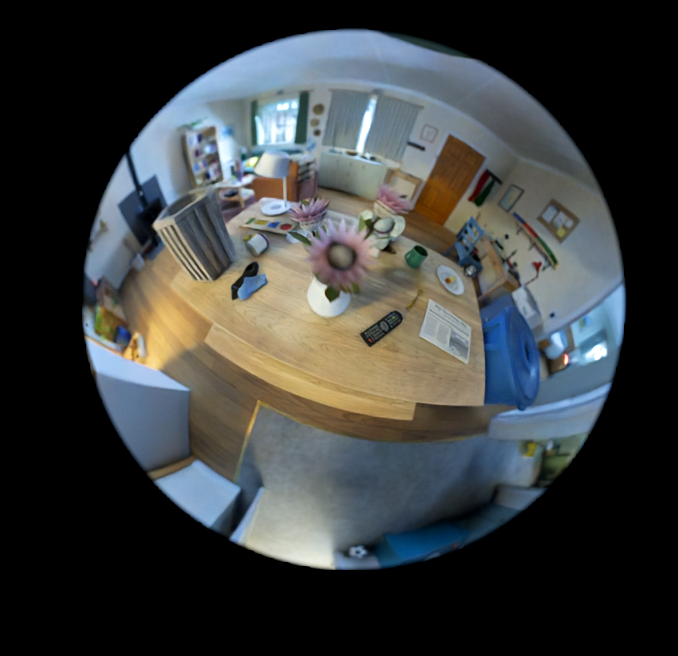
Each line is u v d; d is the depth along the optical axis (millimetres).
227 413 690
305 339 443
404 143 1777
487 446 790
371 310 544
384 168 2126
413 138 1678
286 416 825
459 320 611
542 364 1674
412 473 681
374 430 891
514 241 1441
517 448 664
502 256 1392
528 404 333
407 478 650
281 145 2181
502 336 543
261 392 869
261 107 1203
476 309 693
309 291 403
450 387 445
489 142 1045
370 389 405
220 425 612
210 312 395
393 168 2249
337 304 394
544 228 823
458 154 1596
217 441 521
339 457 730
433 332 546
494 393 523
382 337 482
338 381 400
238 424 677
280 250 599
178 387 543
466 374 483
